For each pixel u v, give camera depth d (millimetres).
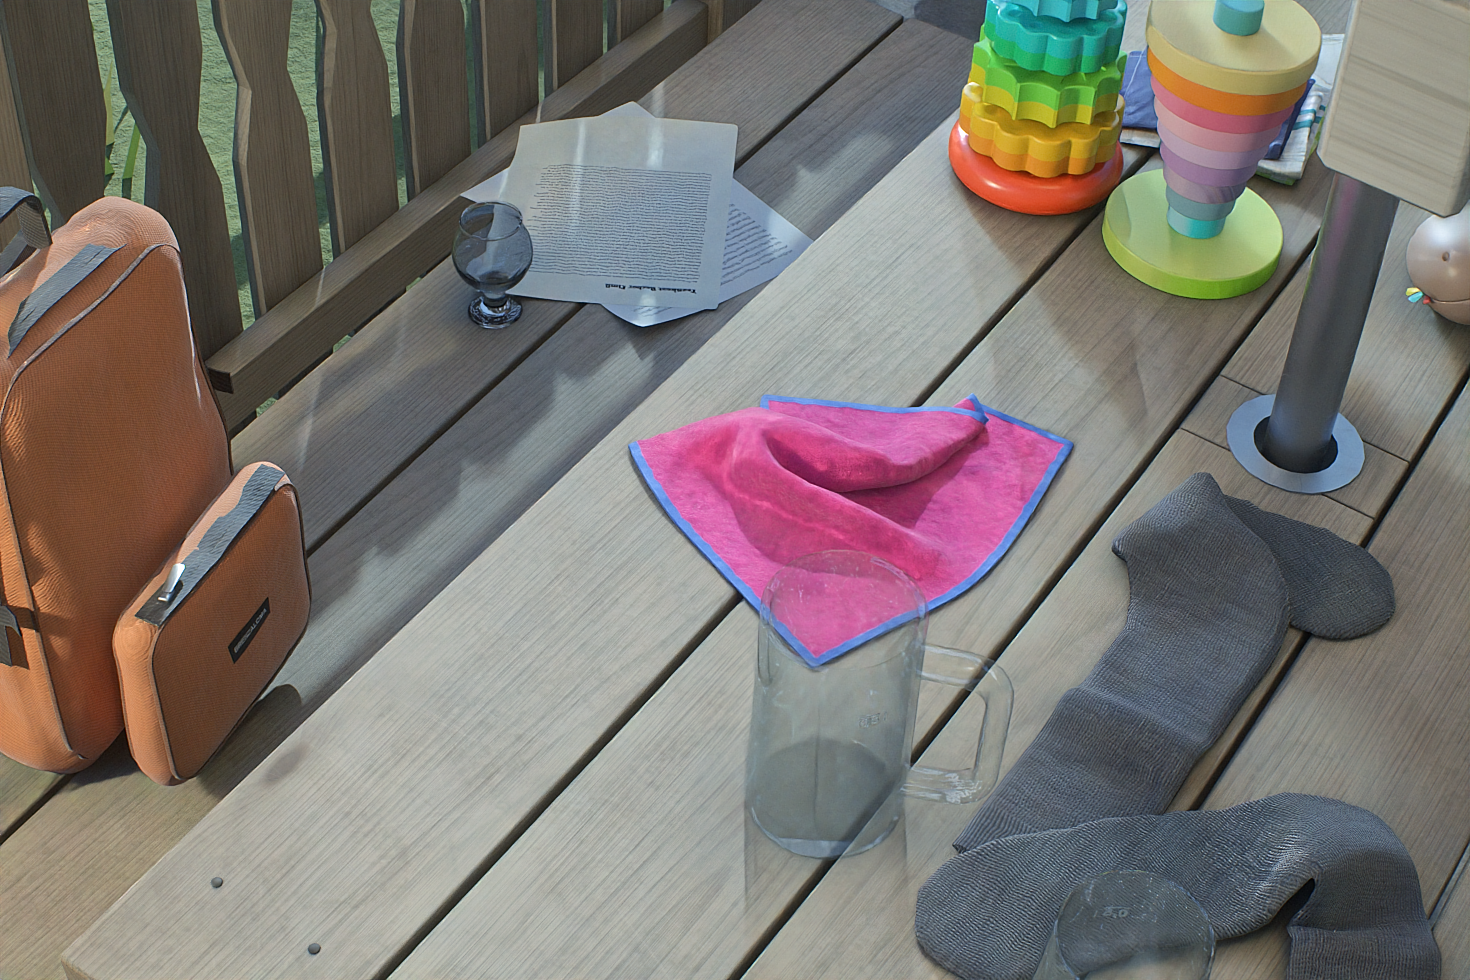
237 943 1120
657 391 1426
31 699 1458
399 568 1715
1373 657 1278
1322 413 1359
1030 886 1142
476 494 1775
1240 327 1487
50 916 1474
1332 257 1276
